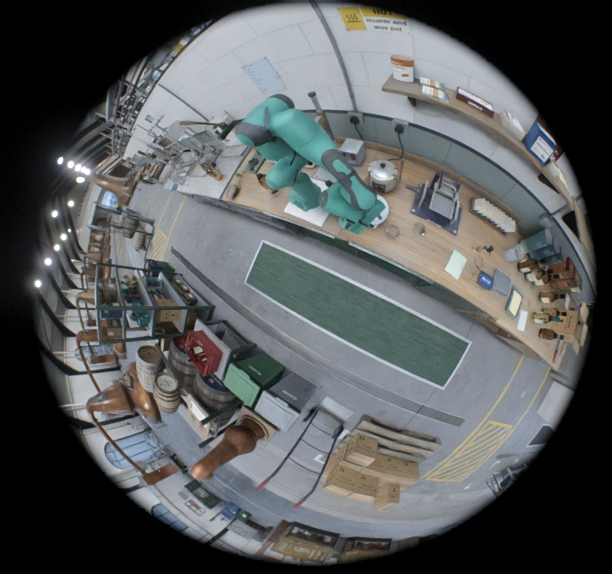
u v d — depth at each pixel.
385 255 0.870
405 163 0.844
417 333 1.513
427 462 1.168
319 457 1.683
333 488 0.859
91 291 4.546
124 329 1.058
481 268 0.677
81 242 8.598
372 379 1.616
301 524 1.435
